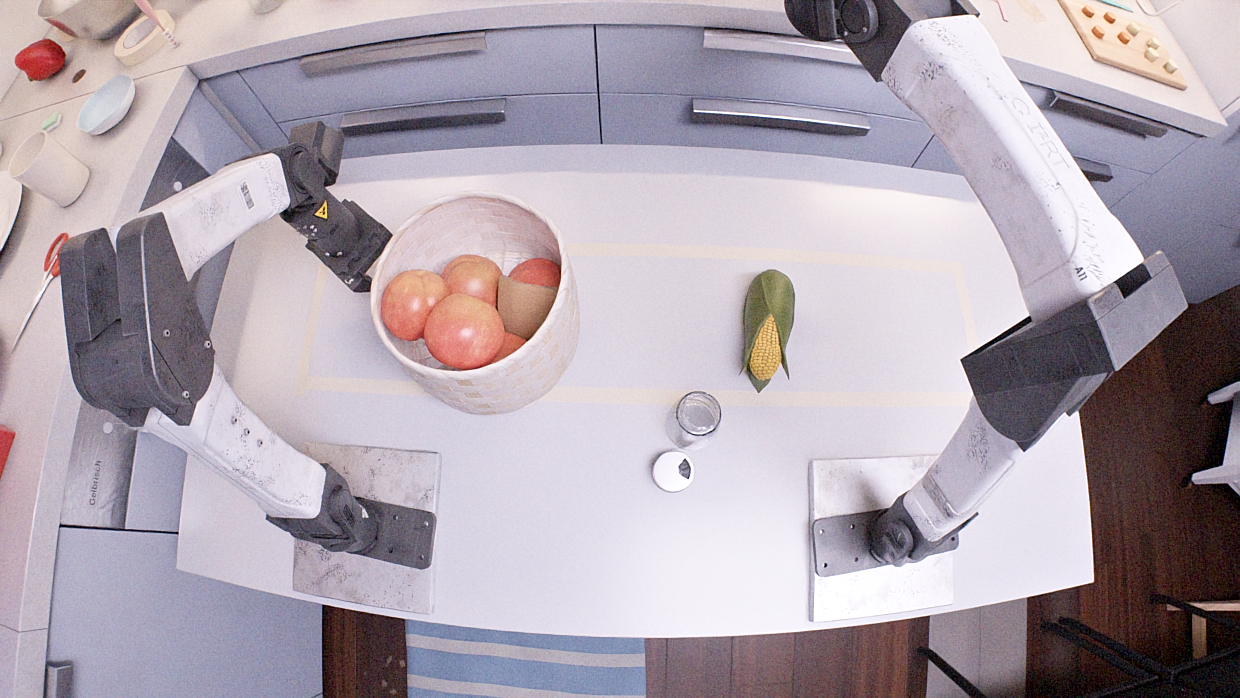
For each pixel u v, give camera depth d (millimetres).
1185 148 706
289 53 648
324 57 657
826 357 680
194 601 688
